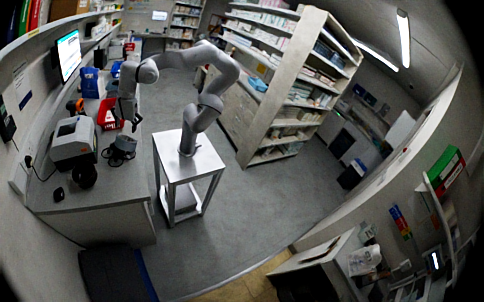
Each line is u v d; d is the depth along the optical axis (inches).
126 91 19.33
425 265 10.56
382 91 95.23
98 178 21.94
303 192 87.11
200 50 21.34
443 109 13.26
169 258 45.01
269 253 56.86
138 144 30.14
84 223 20.44
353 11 36.05
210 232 56.81
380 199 29.69
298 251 55.85
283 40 63.90
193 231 54.97
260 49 82.93
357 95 111.22
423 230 16.39
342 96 127.93
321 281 37.06
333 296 38.50
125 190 22.83
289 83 52.06
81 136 19.18
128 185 23.63
